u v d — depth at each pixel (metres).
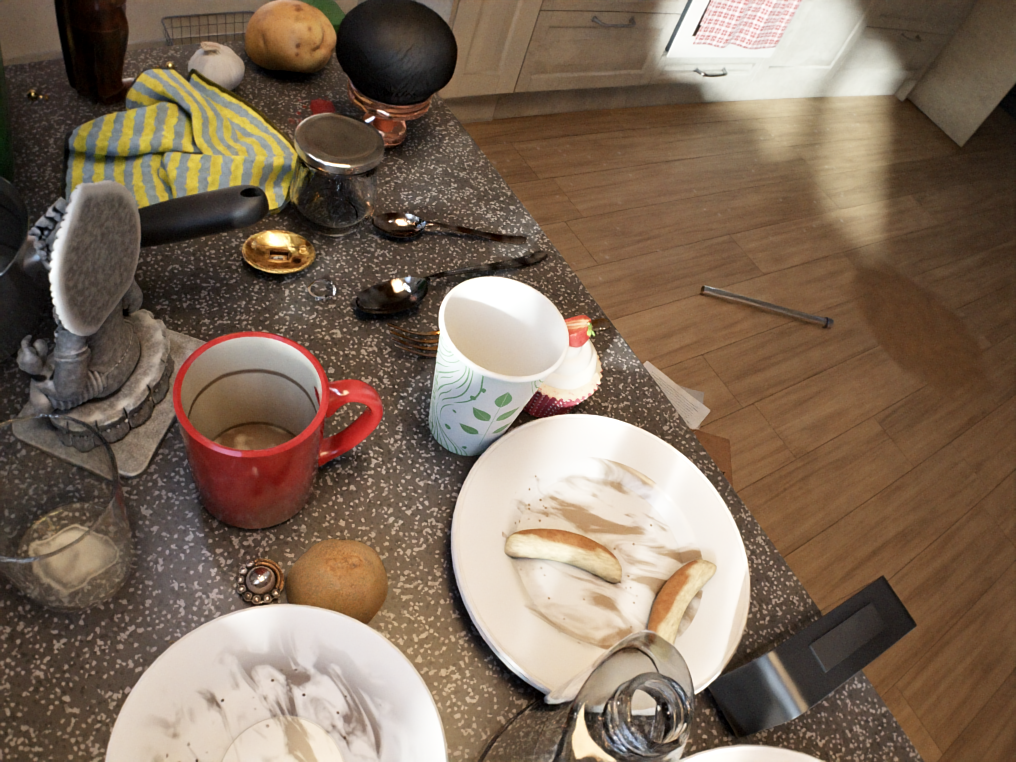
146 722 0.296
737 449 1.802
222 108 0.618
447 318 0.434
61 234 0.298
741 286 2.204
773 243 2.403
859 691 0.467
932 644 1.622
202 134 0.566
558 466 0.482
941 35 3.257
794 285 2.295
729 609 0.449
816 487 1.806
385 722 0.345
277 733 0.349
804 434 1.906
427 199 0.630
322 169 0.508
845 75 3.124
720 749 0.392
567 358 0.489
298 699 0.355
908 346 2.297
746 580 0.463
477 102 2.244
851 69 3.114
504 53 2.053
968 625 1.688
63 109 0.571
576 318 0.495
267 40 0.632
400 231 0.593
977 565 1.816
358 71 0.562
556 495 0.477
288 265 0.530
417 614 0.415
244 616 0.324
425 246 0.594
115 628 0.361
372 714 0.350
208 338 0.482
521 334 0.465
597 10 2.085
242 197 0.432
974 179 3.348
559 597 0.435
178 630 0.370
